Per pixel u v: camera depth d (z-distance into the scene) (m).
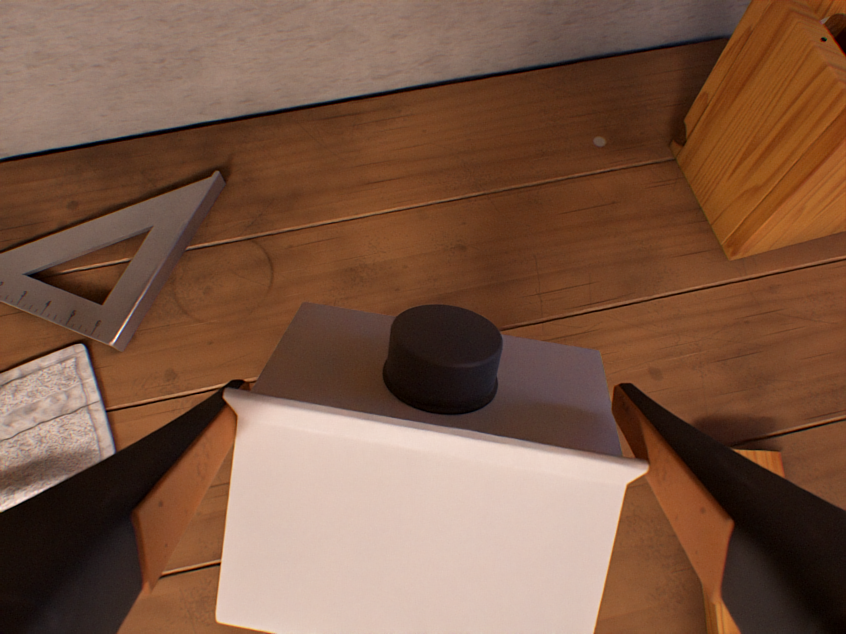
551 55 0.652
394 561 0.147
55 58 0.527
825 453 0.501
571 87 0.641
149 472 0.109
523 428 0.151
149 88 0.578
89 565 0.086
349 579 0.148
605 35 0.643
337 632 0.151
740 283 0.558
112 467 0.110
